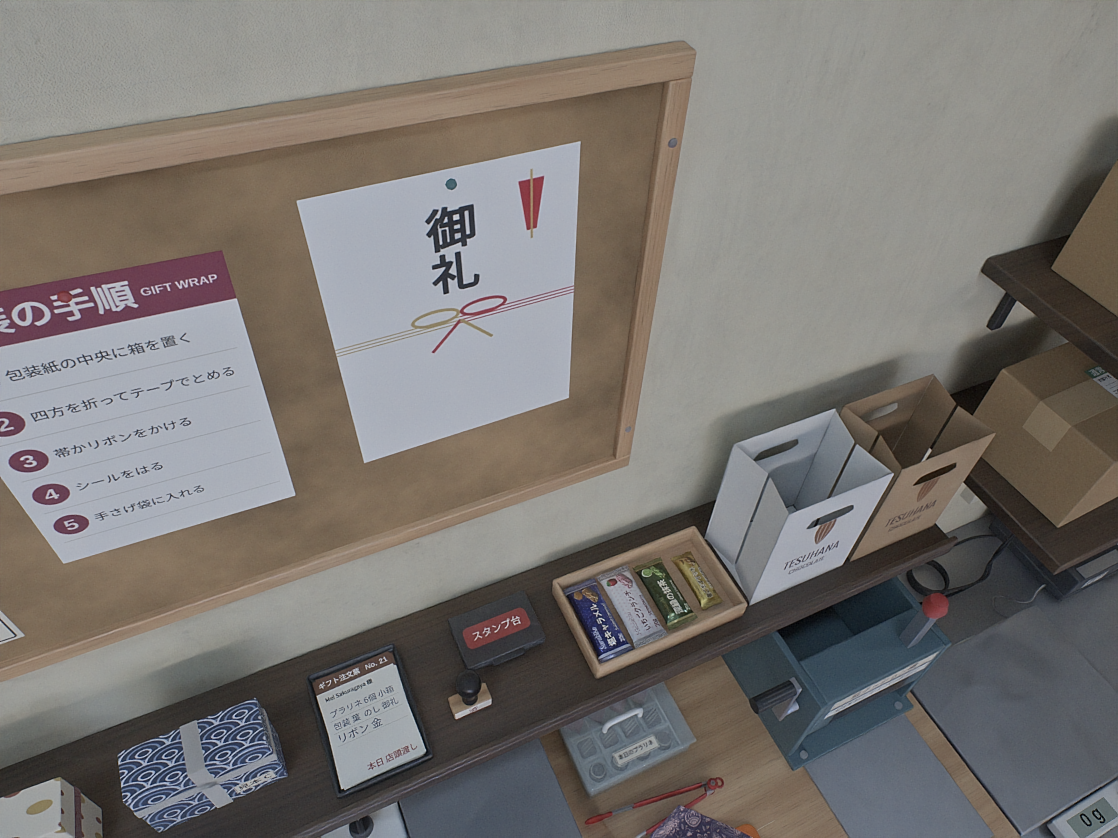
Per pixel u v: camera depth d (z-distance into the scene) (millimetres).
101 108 452
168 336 558
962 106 773
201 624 821
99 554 675
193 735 777
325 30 475
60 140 448
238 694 907
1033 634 1514
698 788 1192
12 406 543
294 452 691
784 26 617
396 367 672
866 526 1017
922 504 1036
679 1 563
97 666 796
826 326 943
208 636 841
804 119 694
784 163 721
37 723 818
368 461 739
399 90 509
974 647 1489
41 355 527
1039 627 1525
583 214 645
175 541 703
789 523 887
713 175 694
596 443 883
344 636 958
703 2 572
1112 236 901
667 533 1086
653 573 1021
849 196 794
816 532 942
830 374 1027
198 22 443
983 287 1042
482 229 611
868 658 1140
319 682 914
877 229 853
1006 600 1623
